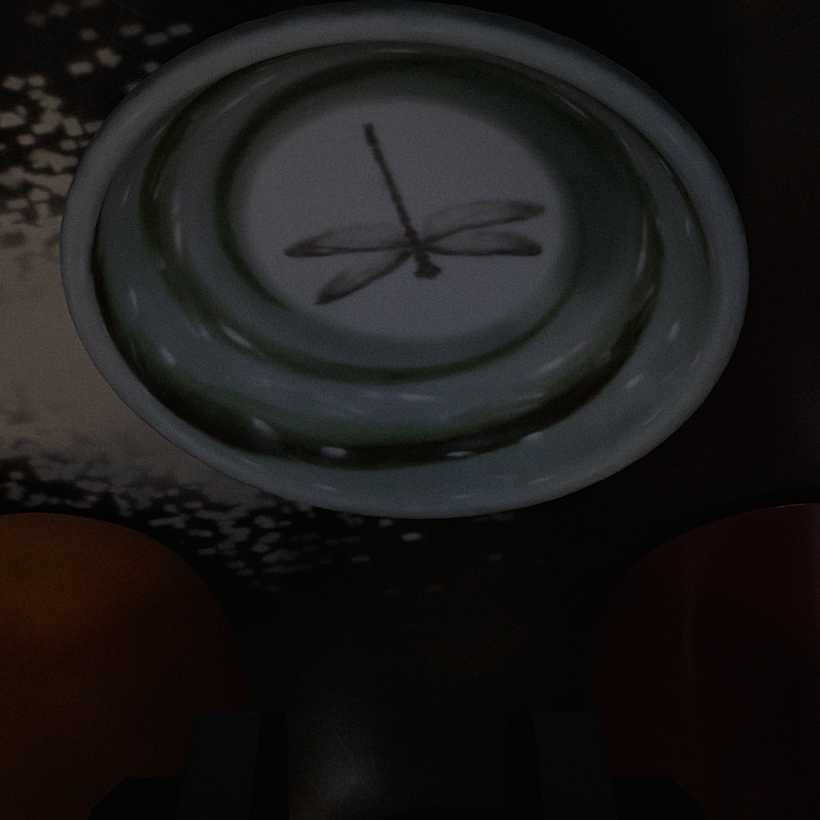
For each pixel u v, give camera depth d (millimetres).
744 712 371
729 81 337
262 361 363
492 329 360
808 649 375
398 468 369
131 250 342
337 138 334
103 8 334
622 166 332
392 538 413
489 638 432
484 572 419
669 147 313
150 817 172
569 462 361
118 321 346
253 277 354
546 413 364
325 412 368
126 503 408
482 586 421
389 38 303
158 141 328
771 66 335
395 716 451
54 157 352
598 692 404
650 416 352
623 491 401
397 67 323
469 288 354
